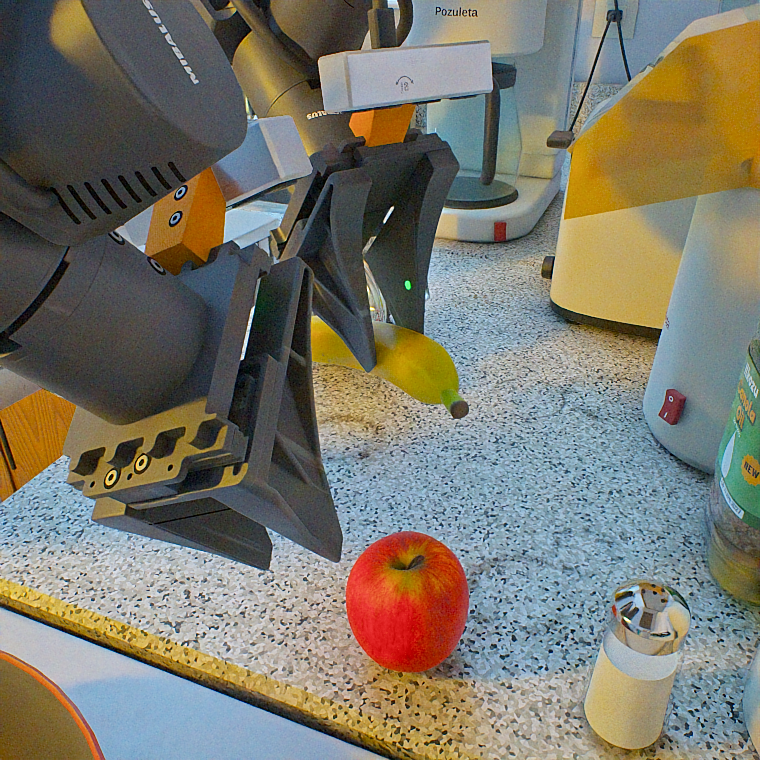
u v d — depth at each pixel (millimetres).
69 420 1380
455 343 688
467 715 361
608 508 490
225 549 308
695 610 416
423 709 364
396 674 381
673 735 352
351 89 335
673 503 494
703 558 451
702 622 409
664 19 1224
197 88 181
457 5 785
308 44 406
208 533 303
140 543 464
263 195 313
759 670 341
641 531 471
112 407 247
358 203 390
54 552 457
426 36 821
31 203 169
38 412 1405
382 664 368
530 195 957
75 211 183
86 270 220
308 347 289
